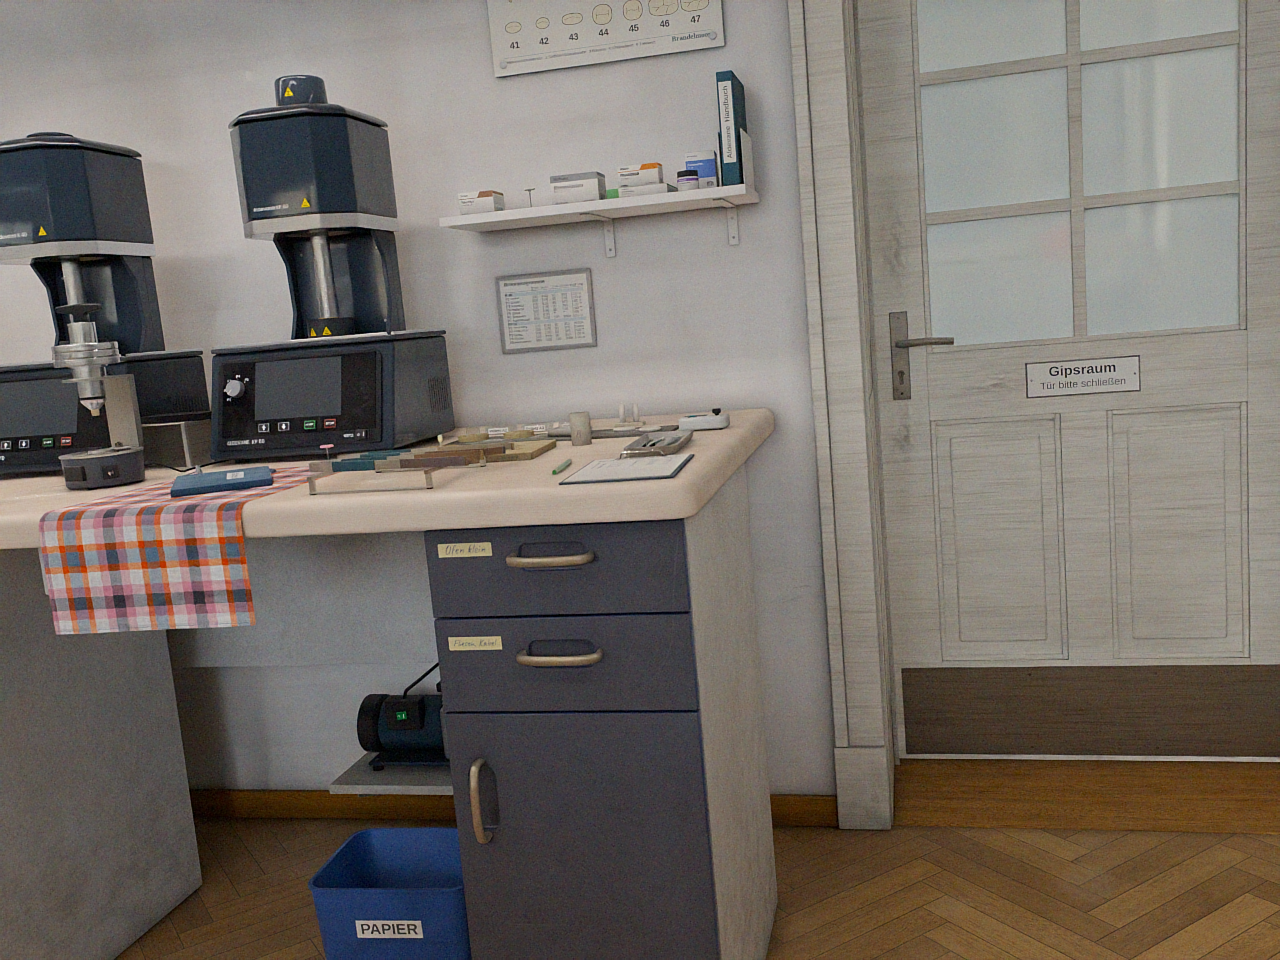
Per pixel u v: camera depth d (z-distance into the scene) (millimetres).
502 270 2551
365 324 2384
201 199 2680
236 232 2674
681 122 2415
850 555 2468
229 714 2889
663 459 1714
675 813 1617
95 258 2476
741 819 1892
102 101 2693
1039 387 2683
